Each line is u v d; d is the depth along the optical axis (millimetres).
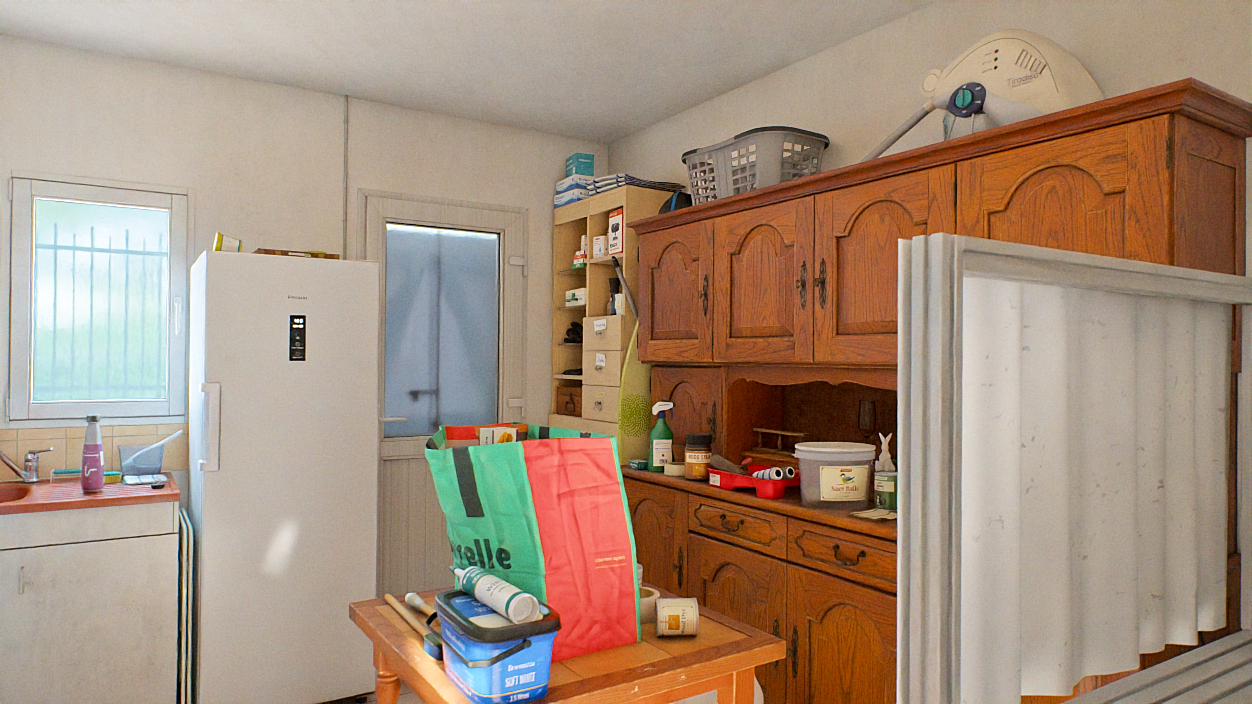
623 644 1546
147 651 2691
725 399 2995
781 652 1570
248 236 3392
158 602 2708
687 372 3190
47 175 3007
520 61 3168
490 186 3993
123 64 3148
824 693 2334
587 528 1527
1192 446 1290
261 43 3008
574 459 1521
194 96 3282
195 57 3155
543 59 3144
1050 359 1091
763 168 2827
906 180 2238
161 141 3218
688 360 3088
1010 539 1035
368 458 2977
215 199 3324
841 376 2512
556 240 4121
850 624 2254
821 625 2361
